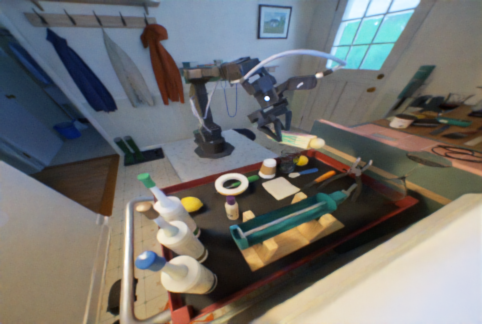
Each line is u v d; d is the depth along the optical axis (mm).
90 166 2079
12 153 1777
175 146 909
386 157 570
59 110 3208
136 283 971
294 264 386
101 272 1012
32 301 635
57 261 798
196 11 1525
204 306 326
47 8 1205
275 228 333
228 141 942
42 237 781
